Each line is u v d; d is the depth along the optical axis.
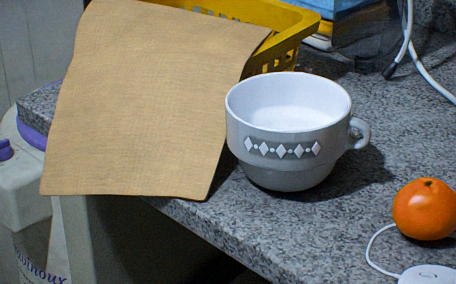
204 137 0.854
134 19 0.965
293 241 0.767
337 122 0.780
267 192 0.833
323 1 1.090
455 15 1.123
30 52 1.593
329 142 0.783
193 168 0.838
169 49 0.912
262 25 1.037
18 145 1.369
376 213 0.802
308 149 0.775
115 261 1.118
